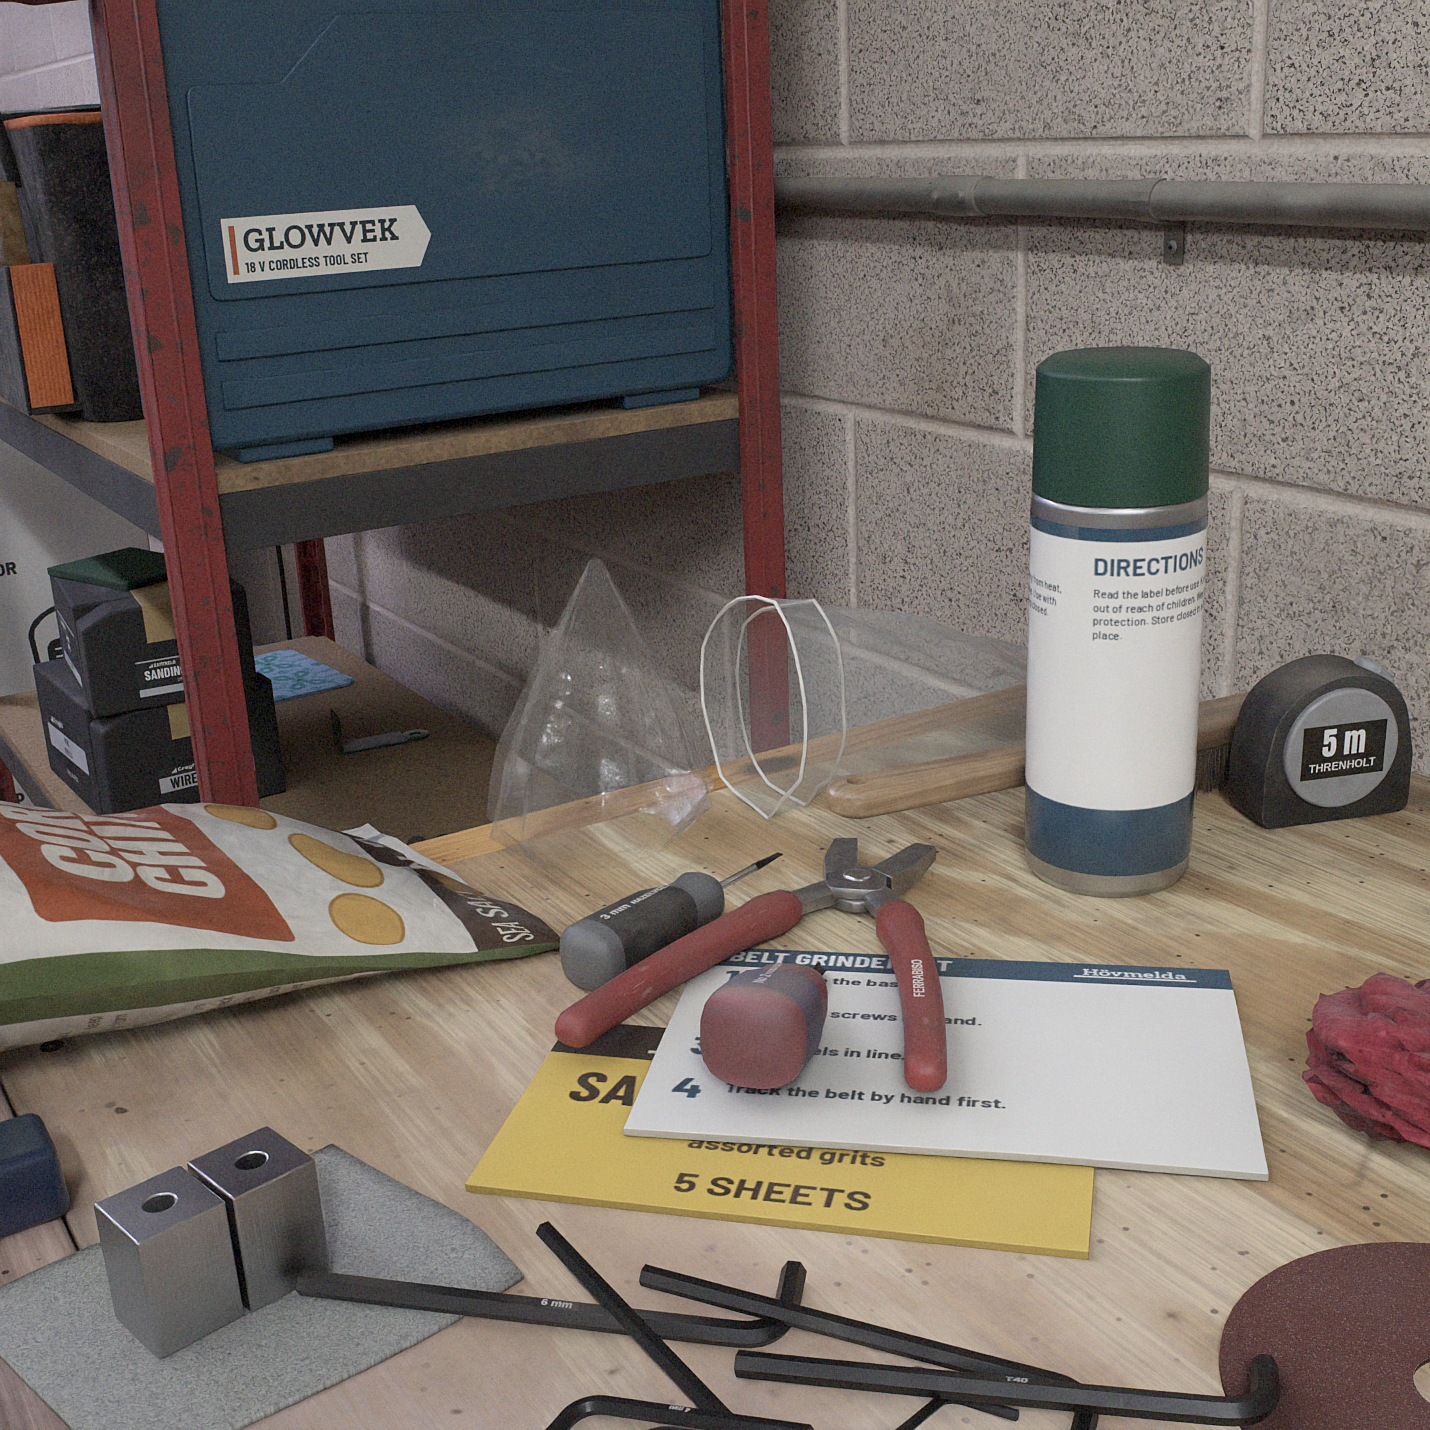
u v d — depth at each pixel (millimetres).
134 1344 442
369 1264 471
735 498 1578
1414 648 987
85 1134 544
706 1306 453
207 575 1186
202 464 1165
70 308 1386
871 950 643
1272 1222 476
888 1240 476
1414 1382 413
